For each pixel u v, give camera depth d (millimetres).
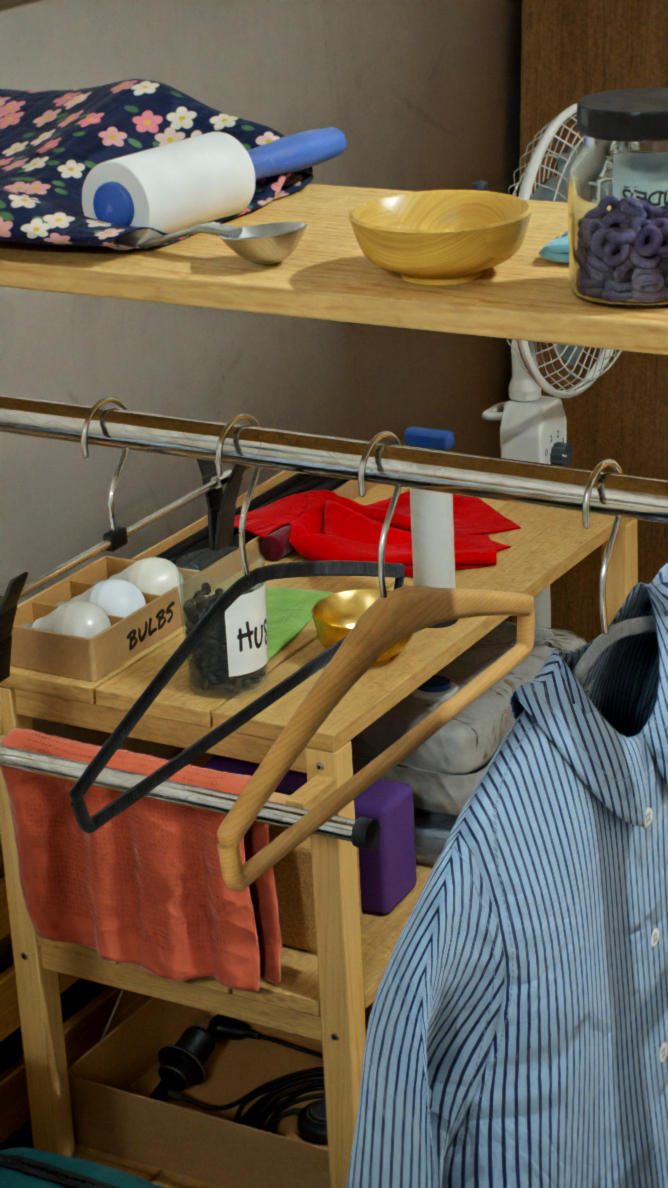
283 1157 2549
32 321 2714
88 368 2818
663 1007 1545
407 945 1314
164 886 2347
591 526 2760
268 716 2323
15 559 2749
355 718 2310
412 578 2638
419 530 2475
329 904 2347
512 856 1348
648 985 1521
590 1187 1478
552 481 1437
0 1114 2748
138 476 2937
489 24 3551
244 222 1519
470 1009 1363
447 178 3507
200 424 1556
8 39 2609
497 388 3742
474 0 3501
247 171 1507
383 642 1526
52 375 2760
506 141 3651
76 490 2831
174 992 2495
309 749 2297
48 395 2759
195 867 2339
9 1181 2466
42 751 2384
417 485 1484
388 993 1319
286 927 2484
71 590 2567
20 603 2769
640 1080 1521
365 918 2544
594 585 3765
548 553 2688
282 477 2907
